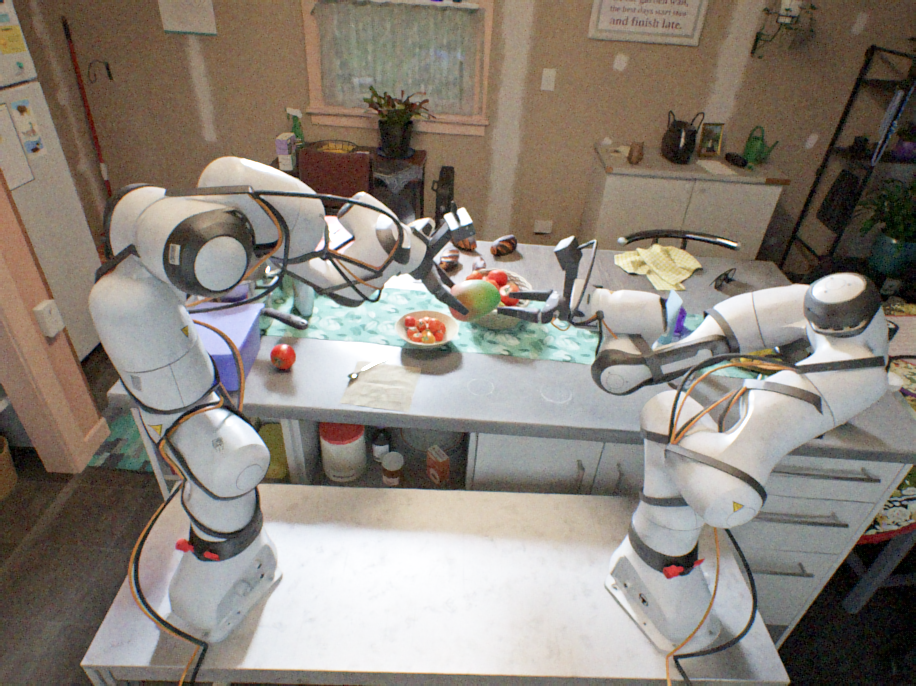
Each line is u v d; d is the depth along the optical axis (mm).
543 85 3240
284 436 1345
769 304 1018
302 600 1032
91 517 2057
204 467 811
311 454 1488
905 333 1959
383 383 1339
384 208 1094
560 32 3093
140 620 986
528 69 3205
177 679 955
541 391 1349
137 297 685
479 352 1464
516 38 3119
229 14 3116
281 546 1121
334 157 2813
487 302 1250
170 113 3431
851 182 3015
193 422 847
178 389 764
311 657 951
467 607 1039
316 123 3412
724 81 3195
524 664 961
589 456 1337
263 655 950
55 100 3338
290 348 1348
